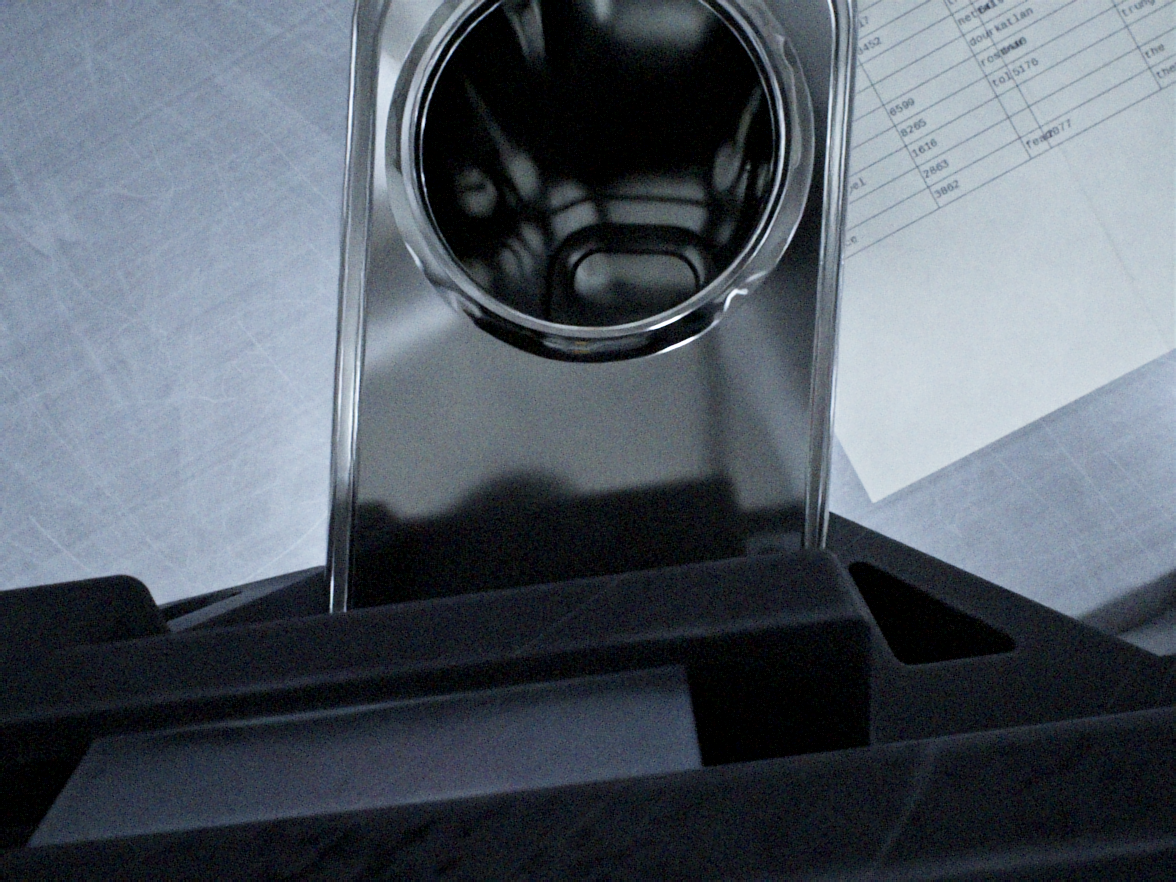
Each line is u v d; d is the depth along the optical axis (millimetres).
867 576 94
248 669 53
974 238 256
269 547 279
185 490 281
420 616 55
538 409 94
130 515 283
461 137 138
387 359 96
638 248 261
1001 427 257
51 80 281
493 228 170
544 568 95
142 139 279
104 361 282
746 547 93
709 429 93
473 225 152
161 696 52
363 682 51
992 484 258
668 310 91
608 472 94
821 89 91
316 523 277
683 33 125
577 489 94
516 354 95
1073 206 254
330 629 56
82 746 53
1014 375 256
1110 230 253
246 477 279
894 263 259
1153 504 254
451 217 136
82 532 284
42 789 60
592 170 199
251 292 277
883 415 260
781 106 89
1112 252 253
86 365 283
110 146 280
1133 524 255
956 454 258
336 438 93
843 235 88
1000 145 255
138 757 51
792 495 92
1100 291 253
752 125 145
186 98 277
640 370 93
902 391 259
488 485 95
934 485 259
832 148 90
